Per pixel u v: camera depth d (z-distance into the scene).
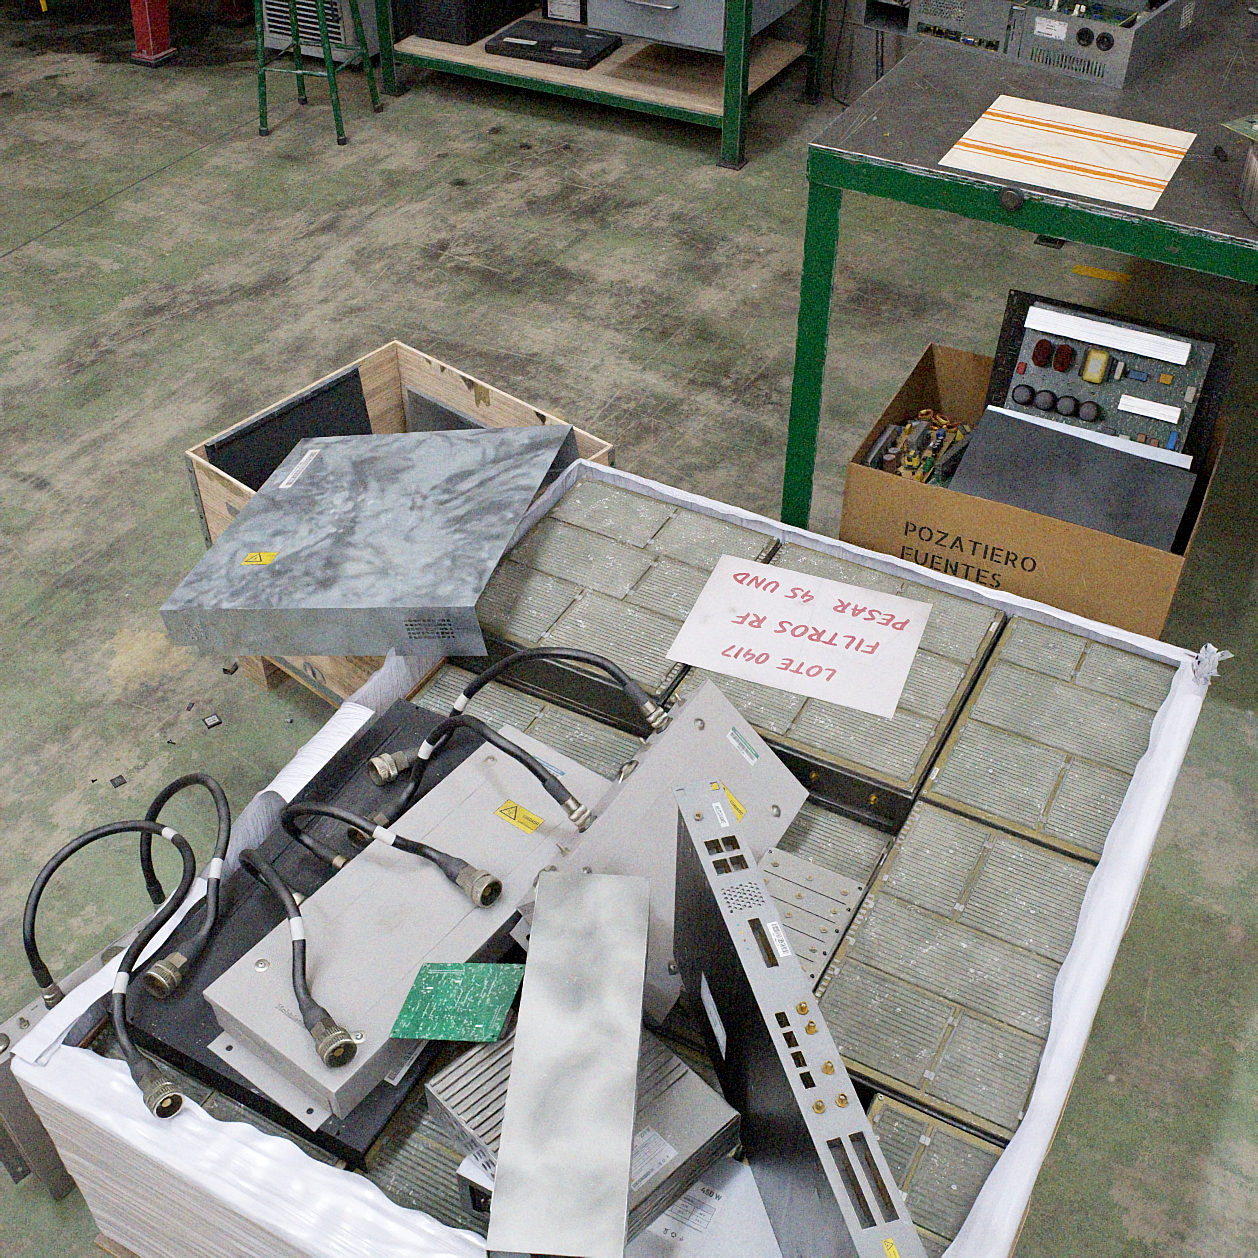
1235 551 2.642
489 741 1.435
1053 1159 1.742
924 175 1.876
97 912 2.027
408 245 3.568
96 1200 1.486
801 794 1.595
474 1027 1.270
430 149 4.011
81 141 4.079
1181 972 1.946
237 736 2.289
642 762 1.484
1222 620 2.496
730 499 2.764
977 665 1.717
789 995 1.106
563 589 1.820
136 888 2.059
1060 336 2.453
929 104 2.035
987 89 2.080
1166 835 2.130
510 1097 1.130
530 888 1.410
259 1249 1.281
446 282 3.421
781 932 1.151
